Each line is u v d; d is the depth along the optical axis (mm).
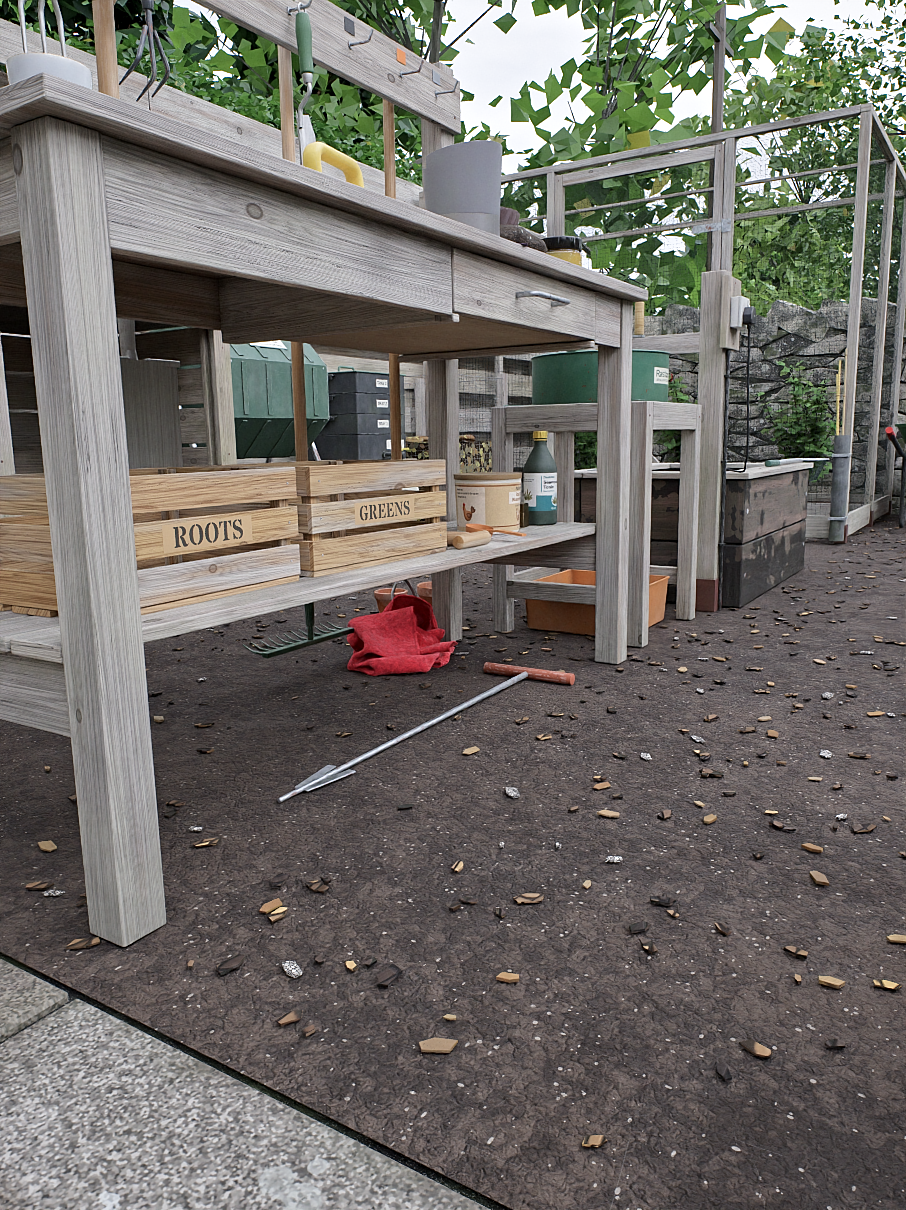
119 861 950
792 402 5607
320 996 880
